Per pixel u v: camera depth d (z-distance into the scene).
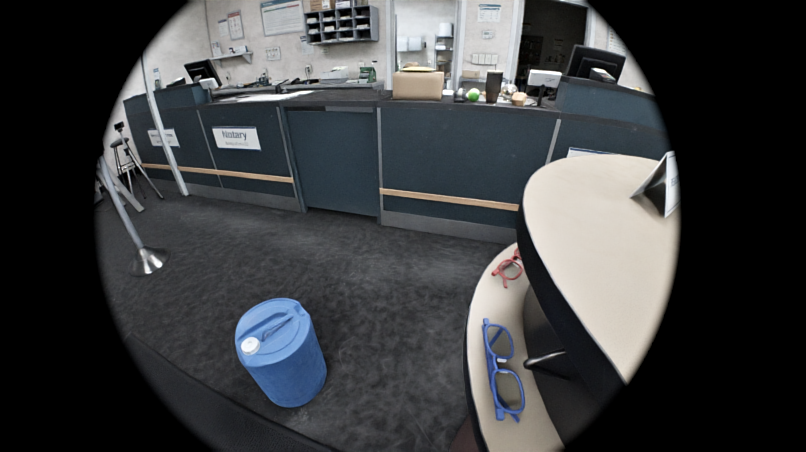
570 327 0.164
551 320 0.187
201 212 2.318
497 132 1.463
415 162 1.712
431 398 0.992
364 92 2.017
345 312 1.372
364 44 3.510
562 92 1.301
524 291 0.423
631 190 0.318
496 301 0.408
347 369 1.106
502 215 1.725
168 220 2.206
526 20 5.647
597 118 1.252
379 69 3.641
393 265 1.678
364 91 2.084
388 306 1.402
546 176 0.355
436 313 1.356
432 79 1.497
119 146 3.024
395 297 1.454
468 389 0.304
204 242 1.916
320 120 1.786
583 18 5.139
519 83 5.886
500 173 1.582
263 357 0.781
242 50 3.941
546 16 5.445
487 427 0.255
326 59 3.770
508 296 0.415
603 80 1.155
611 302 0.165
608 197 0.300
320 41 3.642
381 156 1.758
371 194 1.987
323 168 1.992
